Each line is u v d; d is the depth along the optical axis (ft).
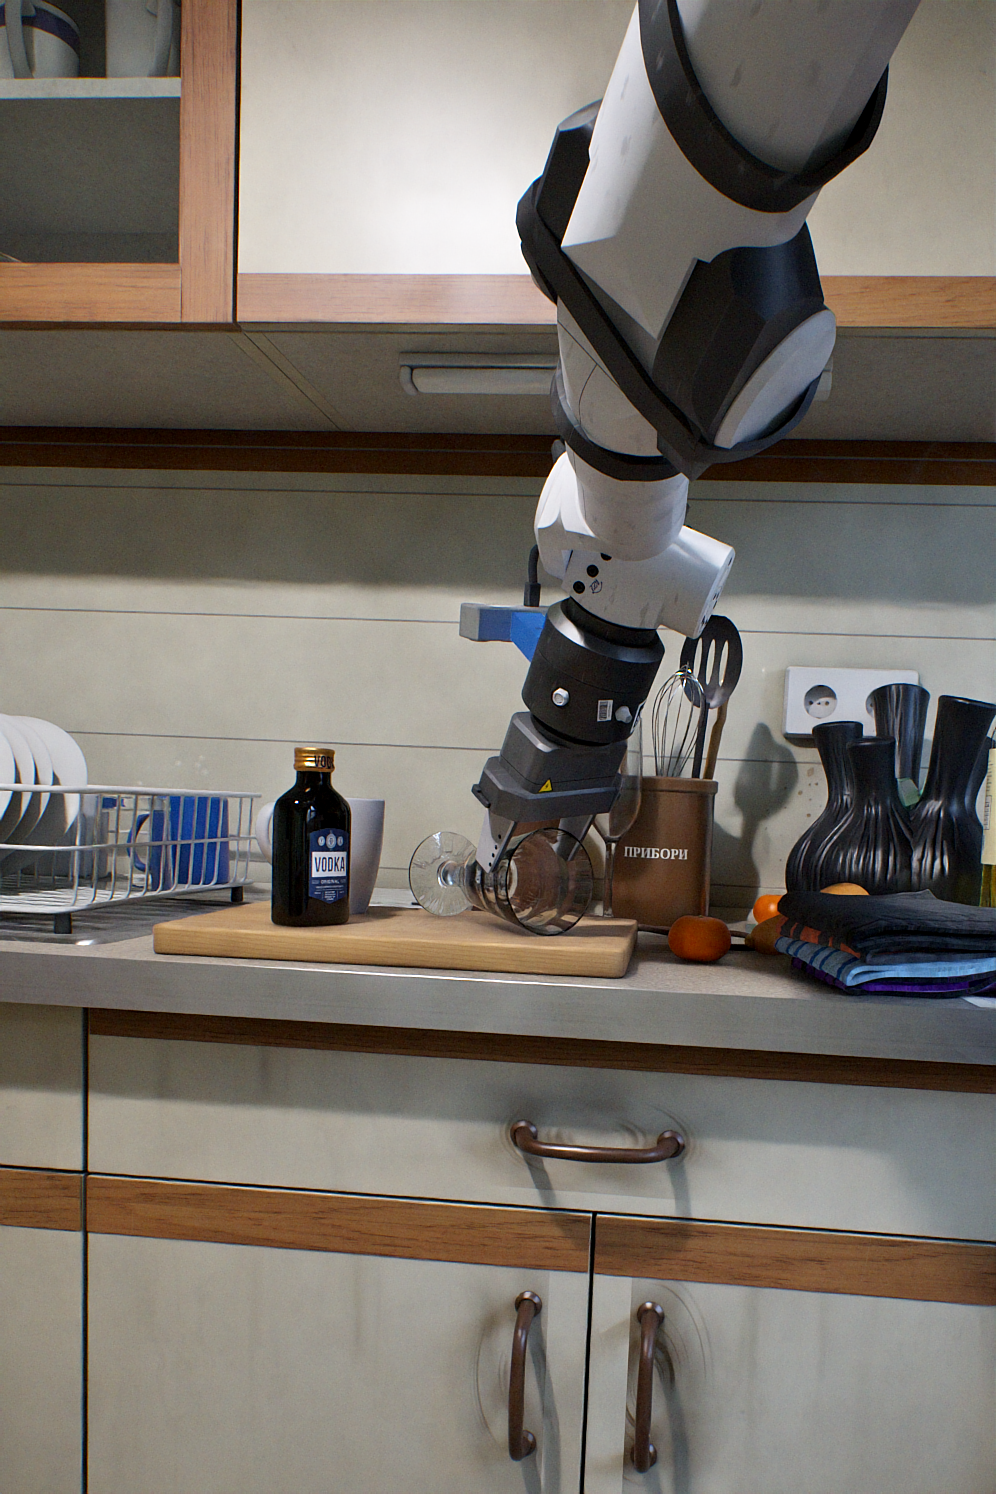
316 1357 2.923
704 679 4.026
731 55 1.259
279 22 3.436
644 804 4.006
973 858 3.614
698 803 4.040
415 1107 2.841
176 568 4.624
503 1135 2.826
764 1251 2.788
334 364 3.819
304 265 3.492
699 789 4.023
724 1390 2.832
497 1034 2.801
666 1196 2.802
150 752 4.701
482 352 3.661
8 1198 2.959
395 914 3.377
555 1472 2.891
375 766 4.620
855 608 4.394
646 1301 2.830
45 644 4.702
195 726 4.674
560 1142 2.813
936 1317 2.767
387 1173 2.863
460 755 4.584
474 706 4.562
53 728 3.874
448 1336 2.886
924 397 3.875
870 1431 2.807
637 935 3.782
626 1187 2.809
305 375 3.931
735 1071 2.755
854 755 3.705
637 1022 2.630
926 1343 2.775
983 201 3.300
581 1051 2.786
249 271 3.509
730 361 1.549
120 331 3.628
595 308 1.615
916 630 4.381
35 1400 3.007
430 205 3.442
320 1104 2.863
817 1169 2.762
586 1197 2.821
